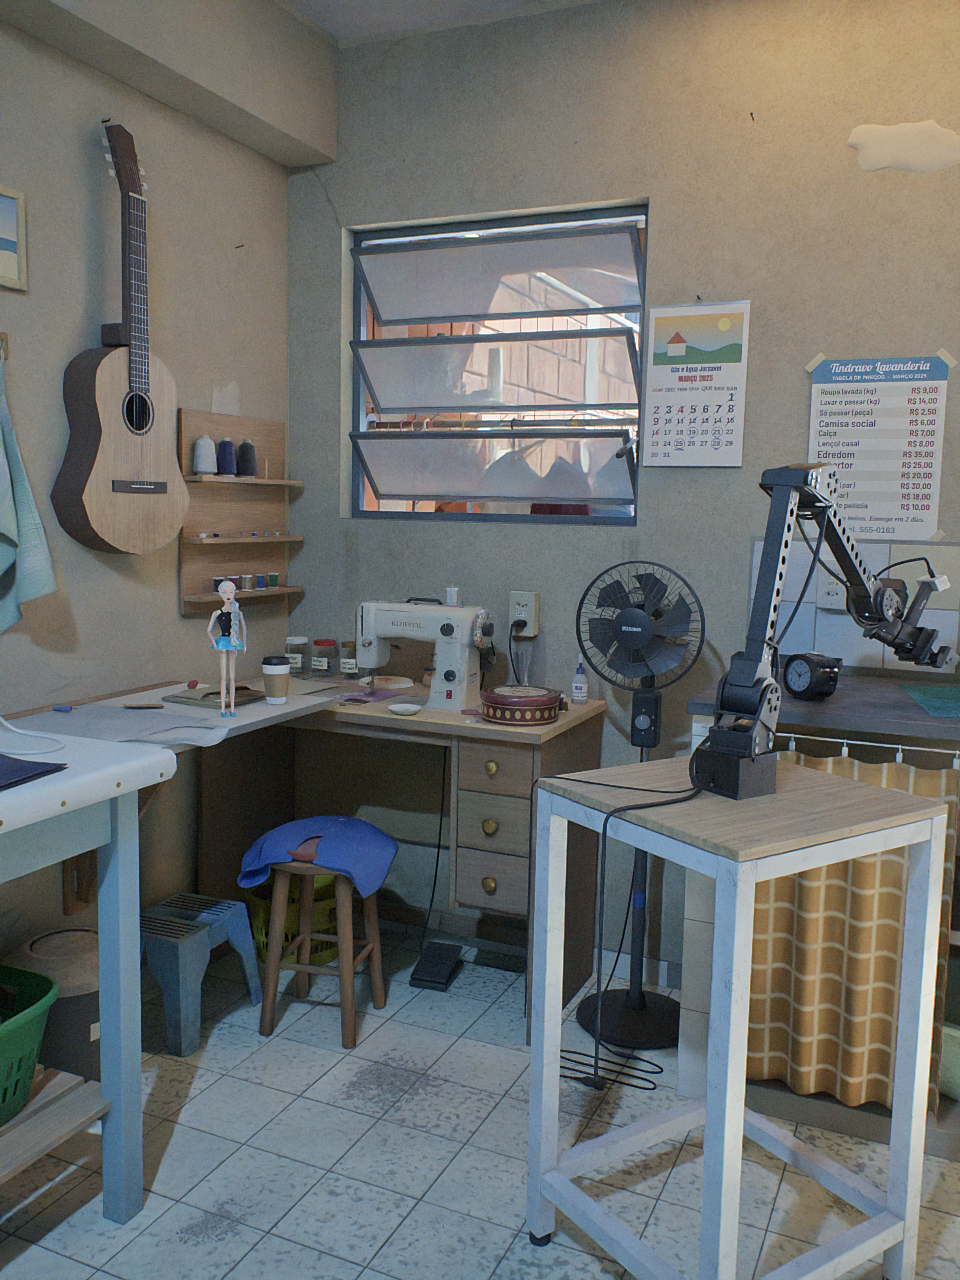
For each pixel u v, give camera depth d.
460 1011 2.741
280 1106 2.293
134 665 2.701
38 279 2.349
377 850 2.545
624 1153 1.962
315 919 2.935
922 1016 1.718
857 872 2.119
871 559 2.586
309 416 3.200
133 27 2.333
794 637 2.677
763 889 2.207
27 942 2.316
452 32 2.905
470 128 2.909
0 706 2.330
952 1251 1.889
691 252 2.698
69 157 2.405
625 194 2.752
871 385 2.552
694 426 2.721
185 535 2.817
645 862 2.642
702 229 2.682
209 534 2.906
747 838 1.495
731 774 1.699
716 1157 1.498
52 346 2.396
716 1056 1.489
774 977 2.249
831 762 2.120
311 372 3.183
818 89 2.543
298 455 3.229
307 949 2.765
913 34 2.450
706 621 2.769
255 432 3.061
